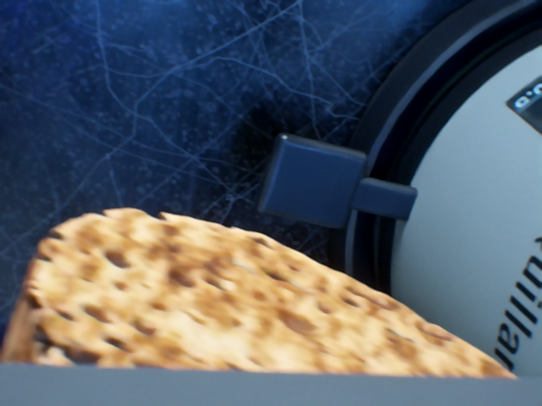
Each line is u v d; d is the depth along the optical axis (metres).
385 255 0.424
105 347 0.107
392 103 0.416
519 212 0.357
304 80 0.426
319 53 0.424
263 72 0.422
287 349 0.124
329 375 0.057
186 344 0.115
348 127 0.436
